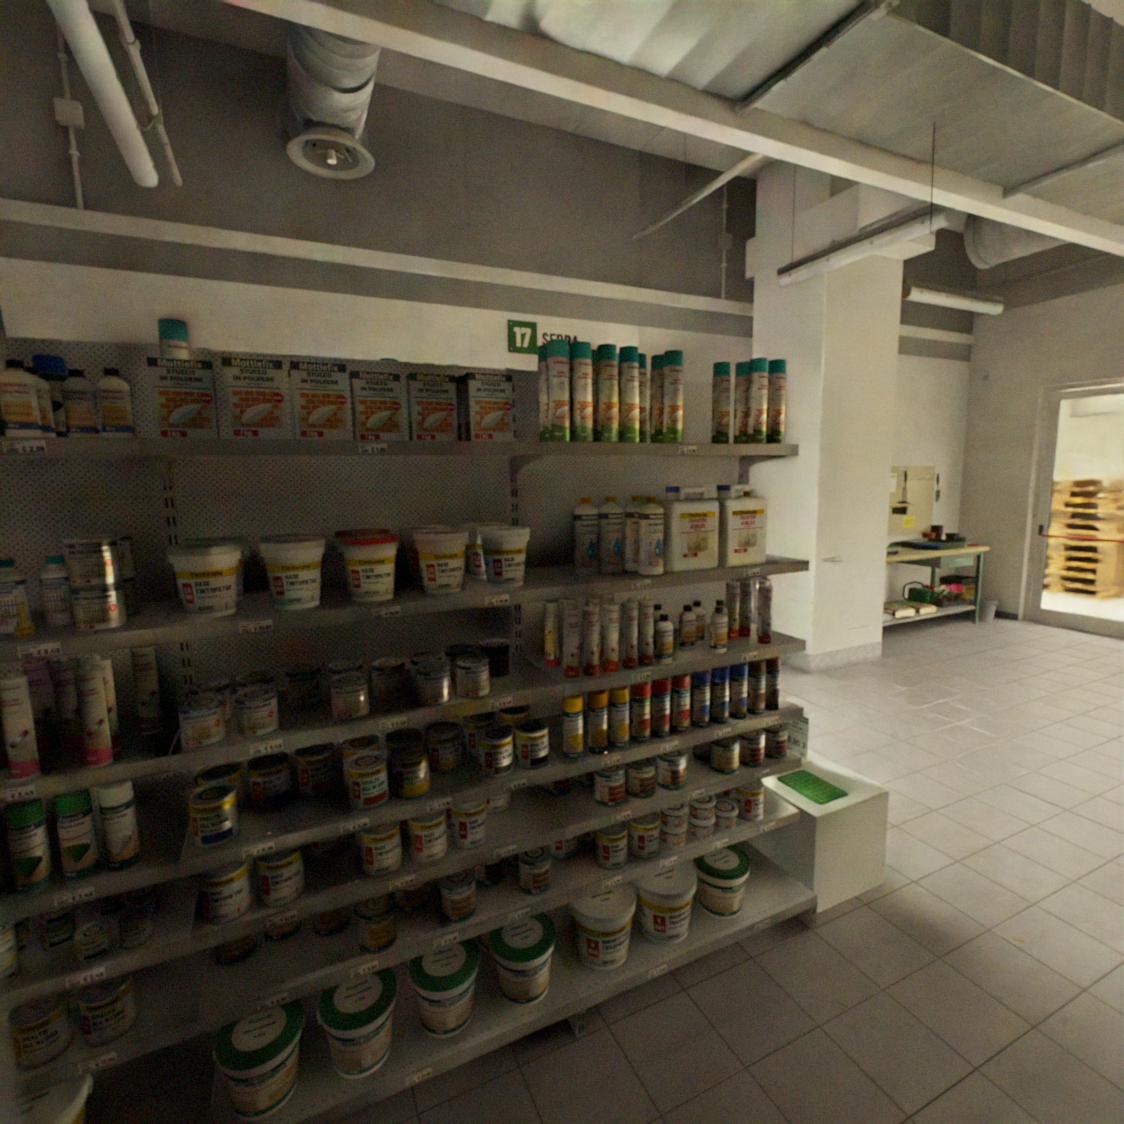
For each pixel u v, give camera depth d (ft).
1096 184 9.798
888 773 11.261
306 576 4.853
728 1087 5.560
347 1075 5.199
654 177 16.379
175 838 4.850
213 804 4.674
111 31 11.164
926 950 7.105
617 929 6.212
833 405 16.129
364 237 13.427
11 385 4.048
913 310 21.450
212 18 11.269
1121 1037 5.984
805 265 15.569
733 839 7.084
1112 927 7.413
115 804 4.388
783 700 7.564
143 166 9.657
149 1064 5.364
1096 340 19.586
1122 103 8.008
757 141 7.943
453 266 14.203
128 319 11.770
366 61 9.783
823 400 15.950
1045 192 10.050
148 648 4.802
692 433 7.641
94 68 7.333
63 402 4.428
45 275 11.160
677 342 17.312
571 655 5.928
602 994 6.078
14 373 4.059
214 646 5.580
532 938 5.959
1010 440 22.099
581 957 6.418
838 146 8.422
